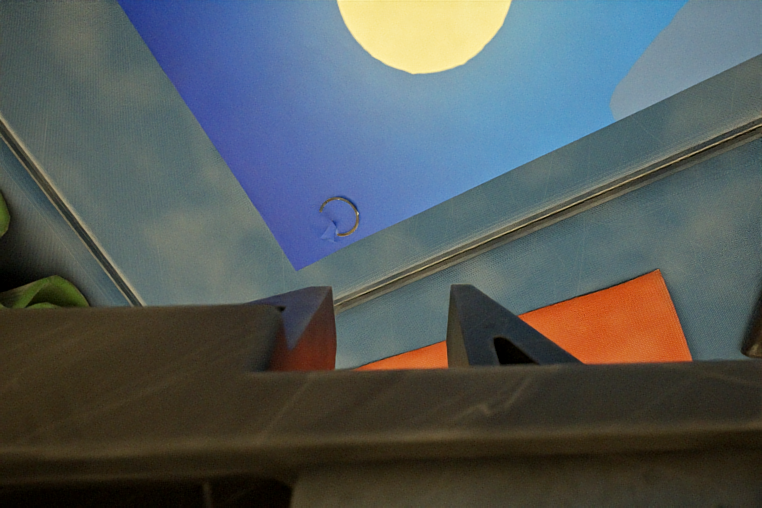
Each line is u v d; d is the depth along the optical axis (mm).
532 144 301
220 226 363
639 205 307
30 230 394
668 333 330
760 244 303
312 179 335
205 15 303
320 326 76
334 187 334
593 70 279
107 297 409
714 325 329
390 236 343
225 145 335
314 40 298
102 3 312
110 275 405
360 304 377
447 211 329
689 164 297
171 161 348
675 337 330
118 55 324
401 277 363
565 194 314
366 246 349
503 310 87
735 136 296
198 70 318
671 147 292
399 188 327
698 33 264
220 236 366
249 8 297
